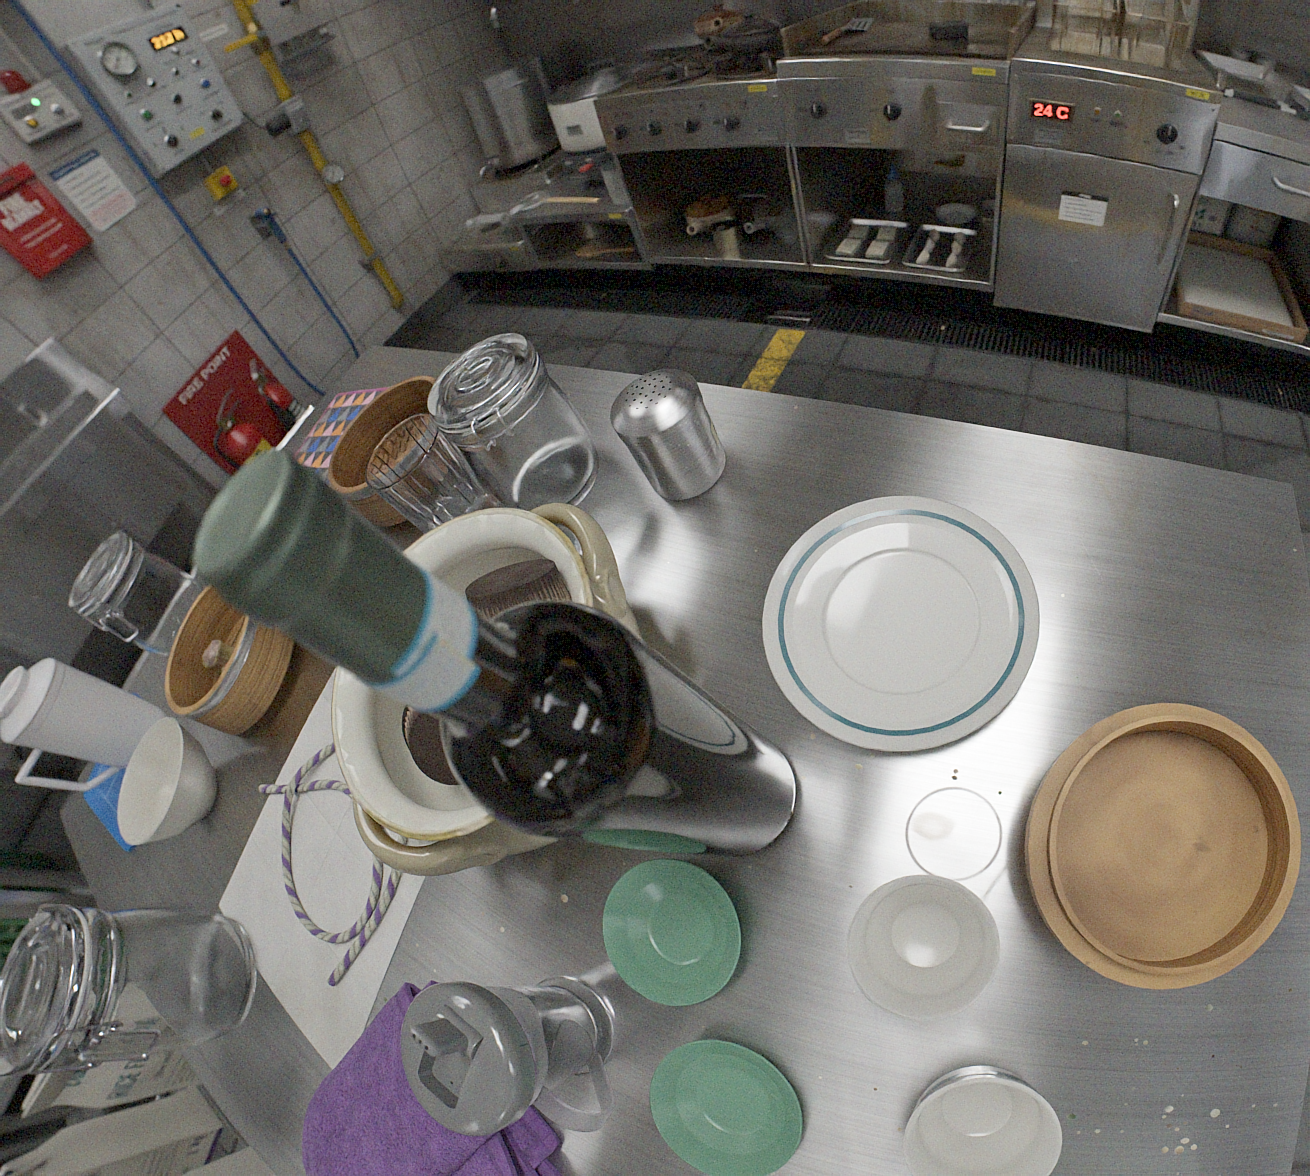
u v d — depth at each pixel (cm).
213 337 94.0
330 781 24.4
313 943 17.5
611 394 49.2
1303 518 138.5
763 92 123.1
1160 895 23.5
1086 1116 18.6
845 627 35.9
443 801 24.1
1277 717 32.4
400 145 149.3
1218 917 22.5
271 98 87.5
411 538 38.6
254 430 107.2
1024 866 27.6
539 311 192.4
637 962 21.9
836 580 37.7
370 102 127.3
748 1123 17.5
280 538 5.3
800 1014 22.1
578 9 165.1
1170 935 22.1
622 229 196.9
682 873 25.2
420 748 22.2
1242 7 136.9
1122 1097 19.1
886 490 43.0
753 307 207.1
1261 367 176.9
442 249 182.6
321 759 25.4
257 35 68.9
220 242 88.0
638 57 184.8
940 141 128.3
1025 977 23.8
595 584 29.2
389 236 159.8
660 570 38.2
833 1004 22.6
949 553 39.0
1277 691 33.5
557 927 23.1
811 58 115.6
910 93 119.2
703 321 183.7
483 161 195.9
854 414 47.7
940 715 31.9
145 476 56.7
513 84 157.0
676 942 23.5
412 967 19.0
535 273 211.6
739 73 134.2
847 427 46.8
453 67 158.0
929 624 36.2
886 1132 18.1
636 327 182.8
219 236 87.0
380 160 142.7
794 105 125.4
